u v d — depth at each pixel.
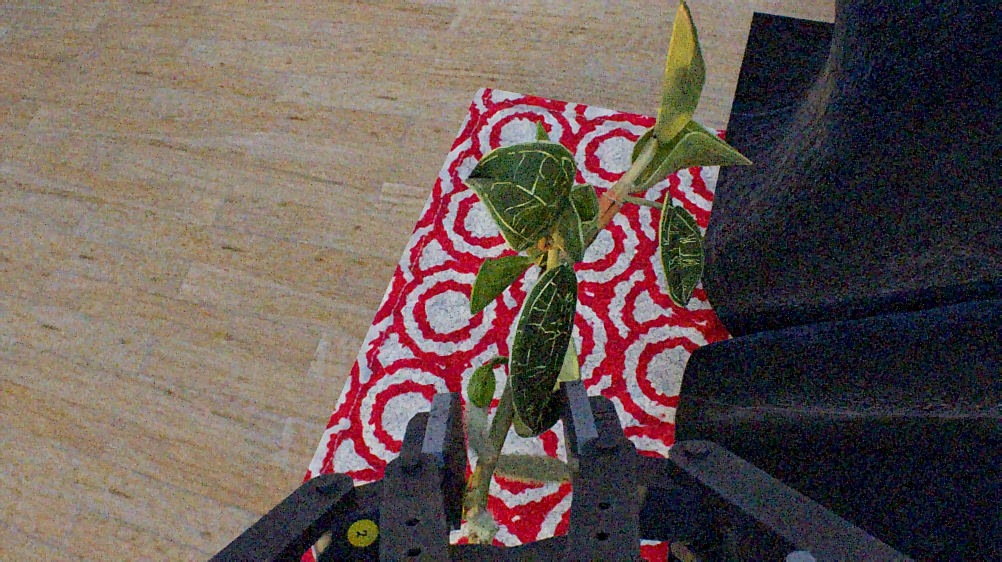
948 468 0.249
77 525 0.305
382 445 0.297
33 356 0.350
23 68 0.459
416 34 0.410
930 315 0.240
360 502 0.153
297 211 0.364
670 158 0.215
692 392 0.261
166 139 0.403
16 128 0.432
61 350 0.349
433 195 0.351
